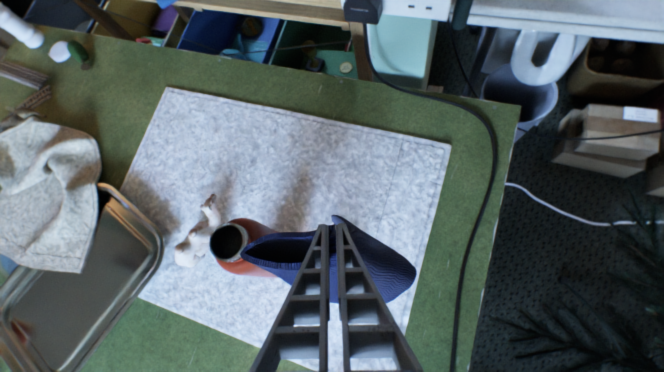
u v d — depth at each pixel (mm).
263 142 681
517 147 1285
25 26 857
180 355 599
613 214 1162
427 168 600
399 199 595
